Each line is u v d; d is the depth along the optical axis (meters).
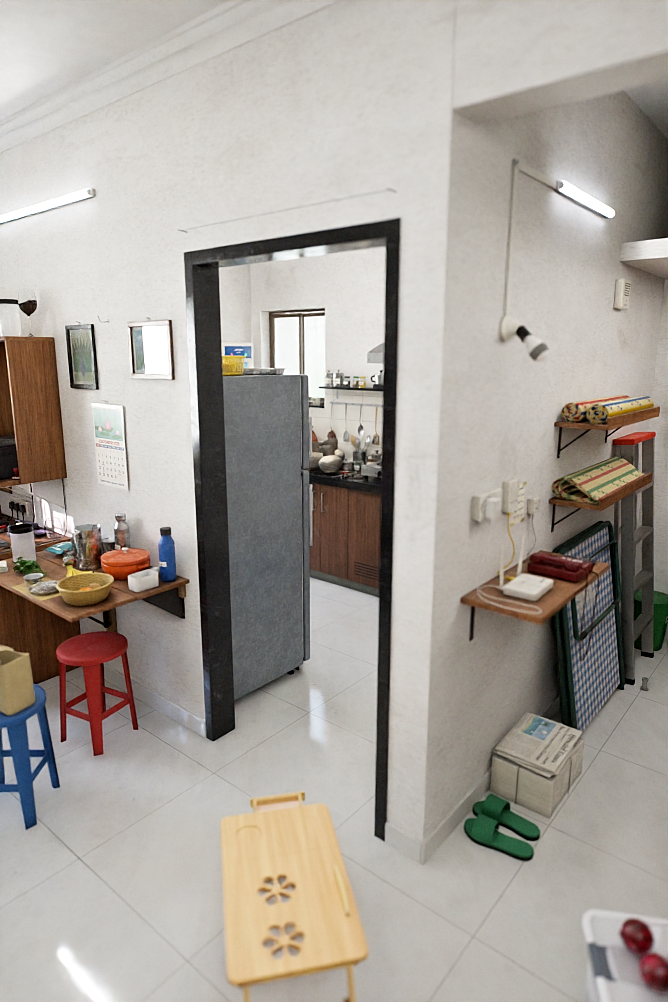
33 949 1.856
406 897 2.040
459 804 2.342
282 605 3.277
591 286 2.669
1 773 2.538
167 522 2.812
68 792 2.526
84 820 2.374
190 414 2.580
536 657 2.793
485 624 2.314
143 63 2.330
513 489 2.263
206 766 2.689
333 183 1.946
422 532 1.952
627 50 1.394
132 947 1.864
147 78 2.384
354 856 2.207
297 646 3.420
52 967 1.802
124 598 2.552
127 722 3.010
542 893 2.056
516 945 1.874
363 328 4.927
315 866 1.780
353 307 4.954
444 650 2.087
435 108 1.696
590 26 1.432
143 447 2.833
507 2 1.537
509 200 1.994
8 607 3.183
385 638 2.108
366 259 4.803
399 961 1.823
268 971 1.475
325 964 1.493
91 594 2.448
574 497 2.588
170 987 1.746
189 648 2.867
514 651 2.577
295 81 1.973
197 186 2.331
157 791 2.534
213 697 2.822
